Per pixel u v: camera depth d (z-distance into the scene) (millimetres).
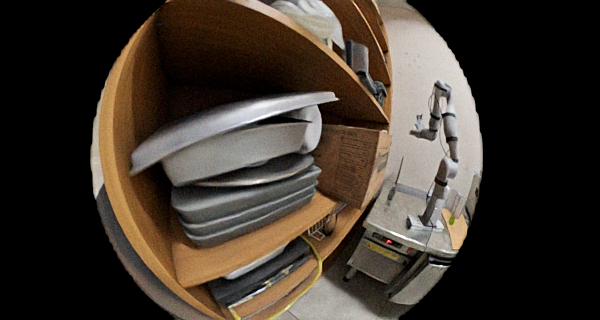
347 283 681
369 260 549
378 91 557
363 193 328
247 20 114
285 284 389
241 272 289
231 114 140
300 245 468
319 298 585
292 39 164
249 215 224
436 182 359
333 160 401
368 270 541
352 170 353
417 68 707
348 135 353
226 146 176
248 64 266
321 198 403
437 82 316
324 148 424
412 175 935
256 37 159
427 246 269
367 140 311
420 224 381
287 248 442
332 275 777
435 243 255
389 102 969
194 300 108
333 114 1103
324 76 313
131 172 73
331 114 1080
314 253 548
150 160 89
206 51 181
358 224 1258
